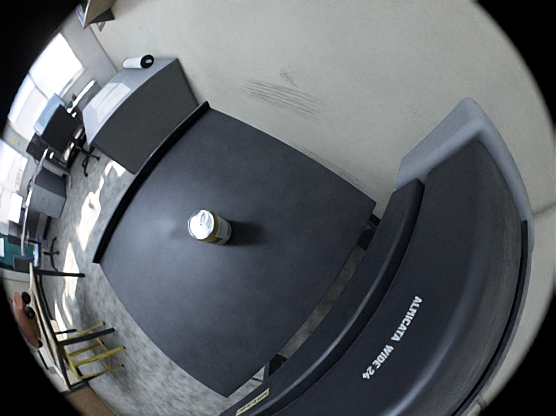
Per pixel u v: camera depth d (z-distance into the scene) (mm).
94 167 1169
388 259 224
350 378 106
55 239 854
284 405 149
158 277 361
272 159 452
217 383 276
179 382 649
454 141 152
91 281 822
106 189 1081
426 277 123
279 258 383
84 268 847
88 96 750
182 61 626
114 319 752
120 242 382
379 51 234
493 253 57
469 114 109
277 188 429
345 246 389
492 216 68
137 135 746
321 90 466
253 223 405
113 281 344
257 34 352
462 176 124
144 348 715
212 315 341
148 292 346
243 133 478
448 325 61
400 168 344
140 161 882
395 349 94
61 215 992
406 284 147
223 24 336
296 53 375
